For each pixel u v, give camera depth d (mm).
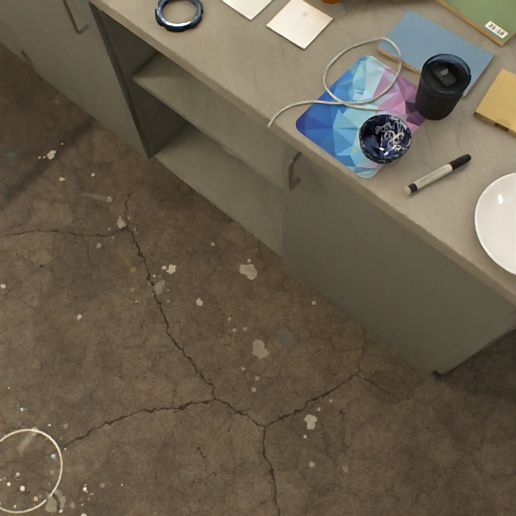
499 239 1068
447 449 1854
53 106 2332
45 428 1899
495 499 1801
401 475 1829
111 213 2163
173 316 2022
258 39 1247
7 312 2037
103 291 2058
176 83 1713
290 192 1466
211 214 2154
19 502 1822
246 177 2072
